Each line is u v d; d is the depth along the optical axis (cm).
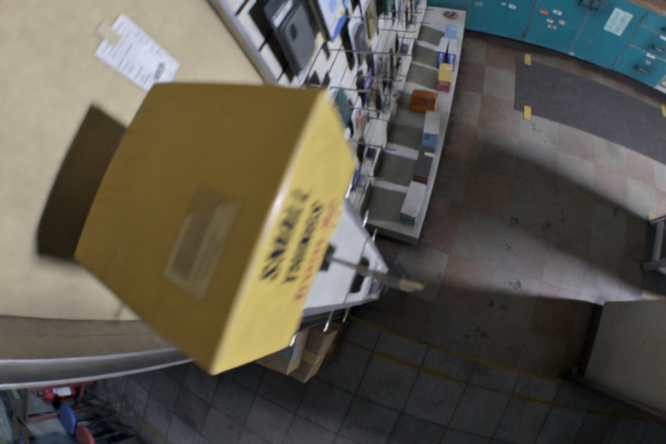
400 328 156.9
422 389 142.5
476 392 132.5
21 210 20.0
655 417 45.6
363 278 54.5
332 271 31.6
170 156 16.3
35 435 129.6
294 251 16.3
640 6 86.9
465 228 161.7
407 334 154.7
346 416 149.3
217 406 172.5
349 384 155.1
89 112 24.7
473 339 142.5
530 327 133.6
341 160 19.4
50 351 19.2
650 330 70.8
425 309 155.9
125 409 192.3
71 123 23.1
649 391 57.1
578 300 127.4
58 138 22.2
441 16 176.0
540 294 136.9
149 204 15.7
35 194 21.2
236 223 13.5
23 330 19.0
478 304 147.4
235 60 42.7
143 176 16.6
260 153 14.2
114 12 22.6
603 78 152.6
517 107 170.5
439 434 130.7
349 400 152.0
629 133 136.7
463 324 146.8
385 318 161.1
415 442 133.0
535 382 122.7
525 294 140.0
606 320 107.2
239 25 37.9
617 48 124.8
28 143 19.3
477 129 175.7
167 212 15.1
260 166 14.0
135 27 25.6
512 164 162.5
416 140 155.3
